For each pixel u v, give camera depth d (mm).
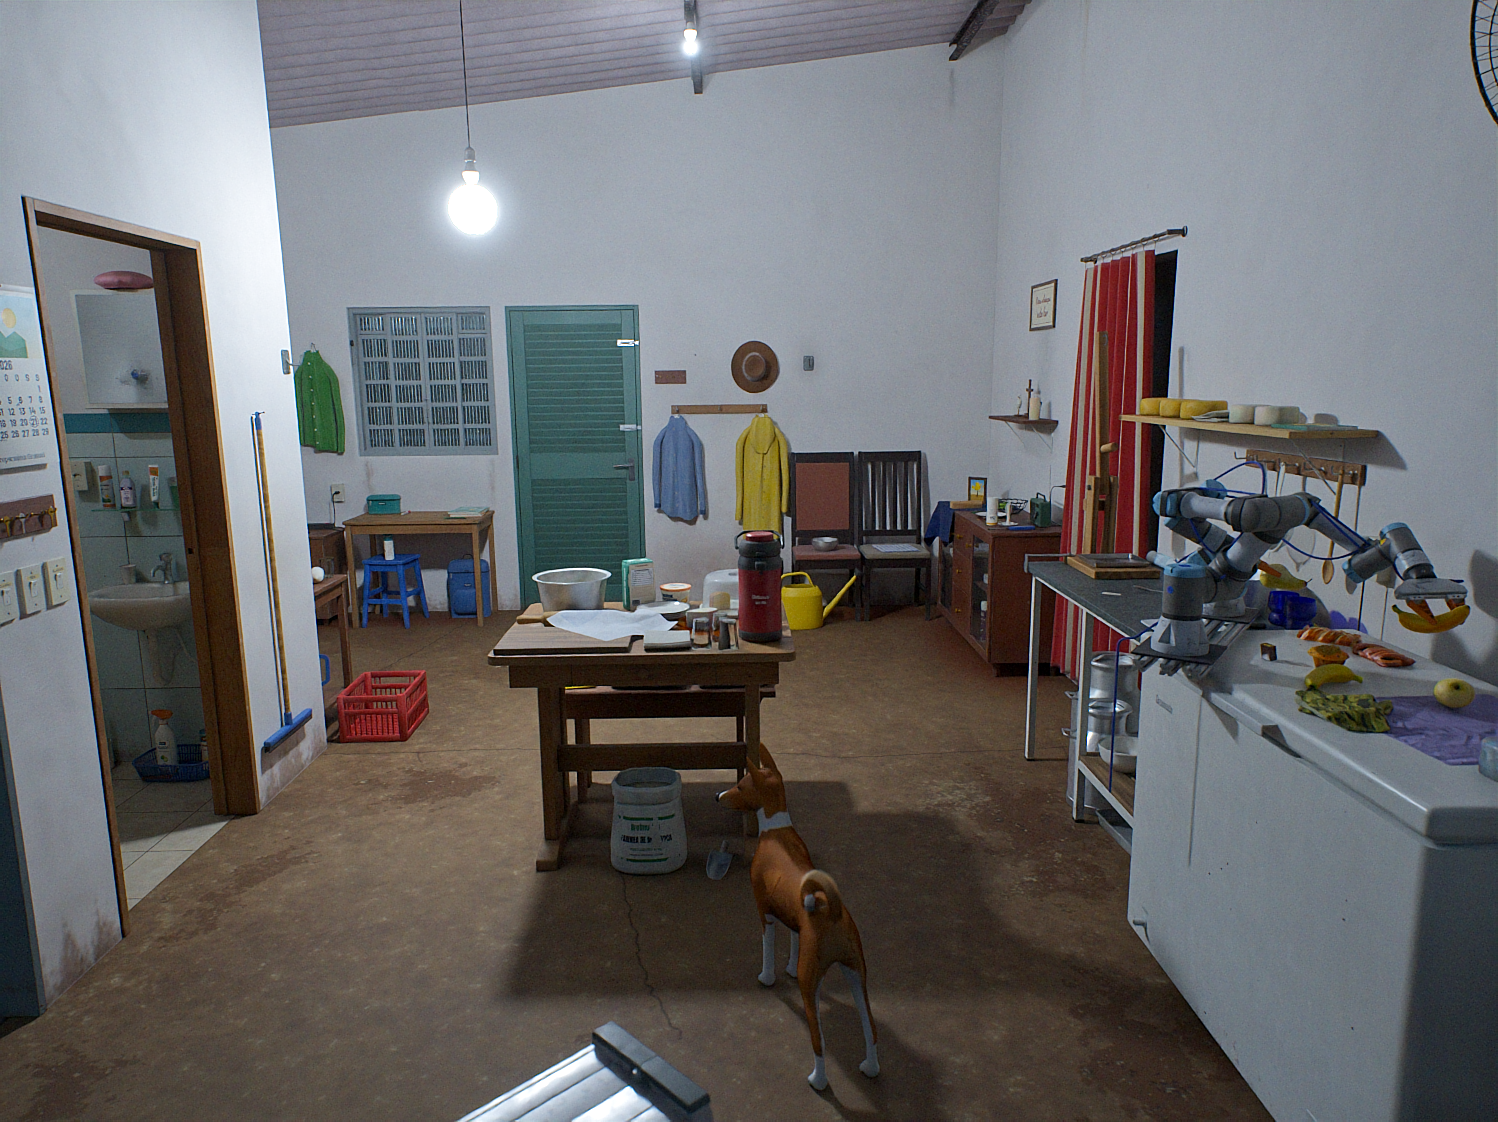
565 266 6758
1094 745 3727
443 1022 2601
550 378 6909
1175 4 4087
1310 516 2600
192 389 3567
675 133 6611
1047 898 3171
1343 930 1896
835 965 2825
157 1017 2646
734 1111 2275
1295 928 2056
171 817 3847
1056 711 4903
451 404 6960
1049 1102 2294
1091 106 5013
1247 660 2491
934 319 6843
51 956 2712
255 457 3893
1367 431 2843
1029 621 5367
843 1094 2324
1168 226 4161
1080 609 5028
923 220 6725
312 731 4386
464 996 2708
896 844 3541
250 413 3858
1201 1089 2333
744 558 3216
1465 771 1800
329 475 6999
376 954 2912
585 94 6563
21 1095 2373
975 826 3675
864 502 7067
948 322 6847
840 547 6885
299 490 4285
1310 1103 2018
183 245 3397
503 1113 1224
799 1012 2621
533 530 7082
